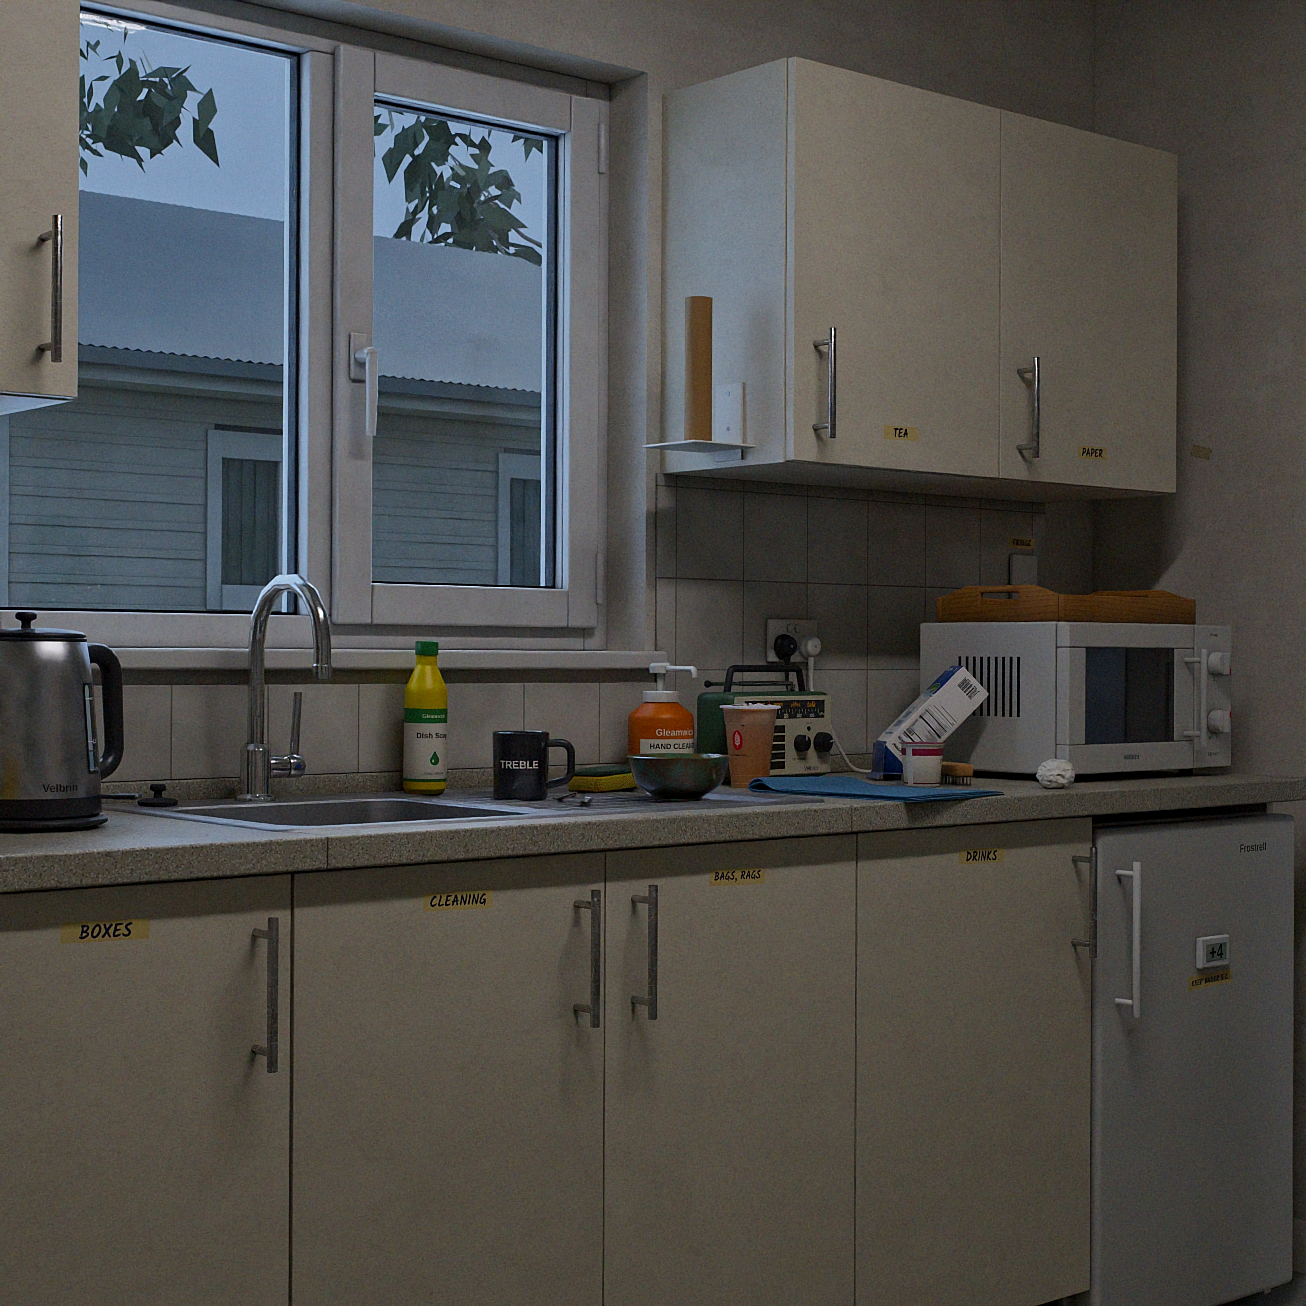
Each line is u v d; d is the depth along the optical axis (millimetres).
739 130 3374
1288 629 3904
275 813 2895
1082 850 3311
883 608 3847
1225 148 4012
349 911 2453
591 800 2939
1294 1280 3821
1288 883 3665
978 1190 3156
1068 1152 3290
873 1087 3011
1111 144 3784
